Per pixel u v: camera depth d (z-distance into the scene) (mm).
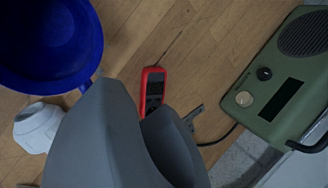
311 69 324
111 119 94
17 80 157
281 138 328
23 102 264
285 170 407
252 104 372
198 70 374
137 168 86
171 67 344
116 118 98
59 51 246
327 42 324
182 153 132
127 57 300
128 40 289
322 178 363
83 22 235
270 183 414
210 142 501
